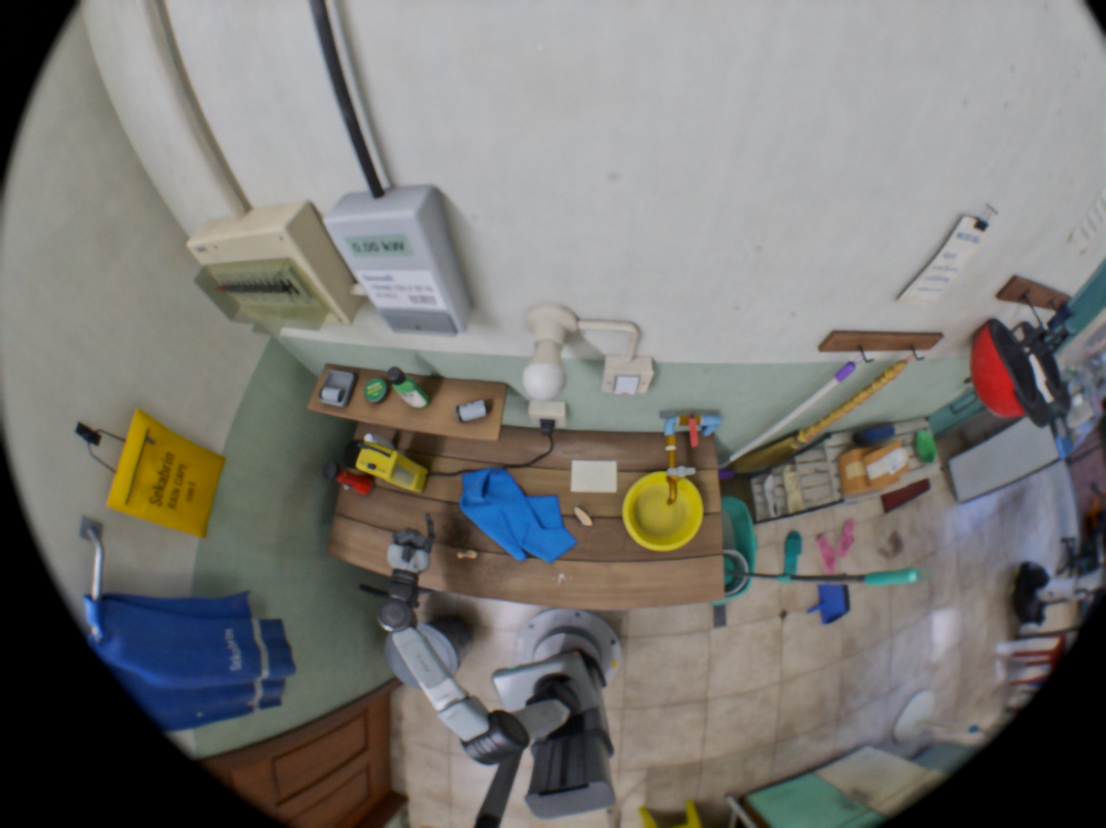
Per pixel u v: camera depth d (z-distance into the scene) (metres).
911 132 0.225
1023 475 0.722
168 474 0.259
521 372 0.666
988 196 0.243
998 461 0.952
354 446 0.796
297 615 0.493
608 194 0.343
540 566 0.695
